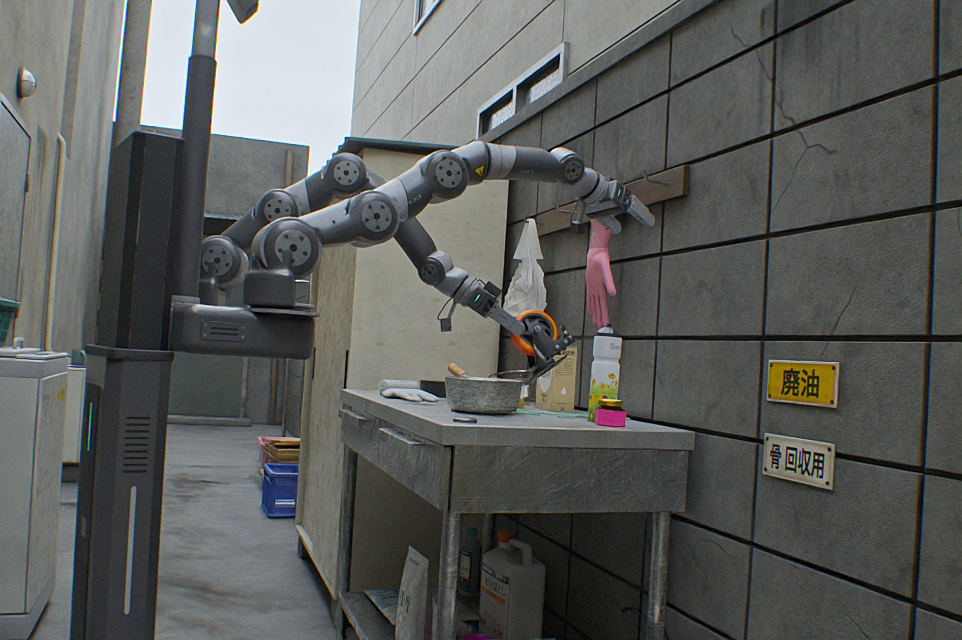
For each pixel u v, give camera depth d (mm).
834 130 1485
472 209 2939
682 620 1825
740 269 1722
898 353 1314
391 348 2839
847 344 1422
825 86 1513
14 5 4087
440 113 6117
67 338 6892
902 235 1322
